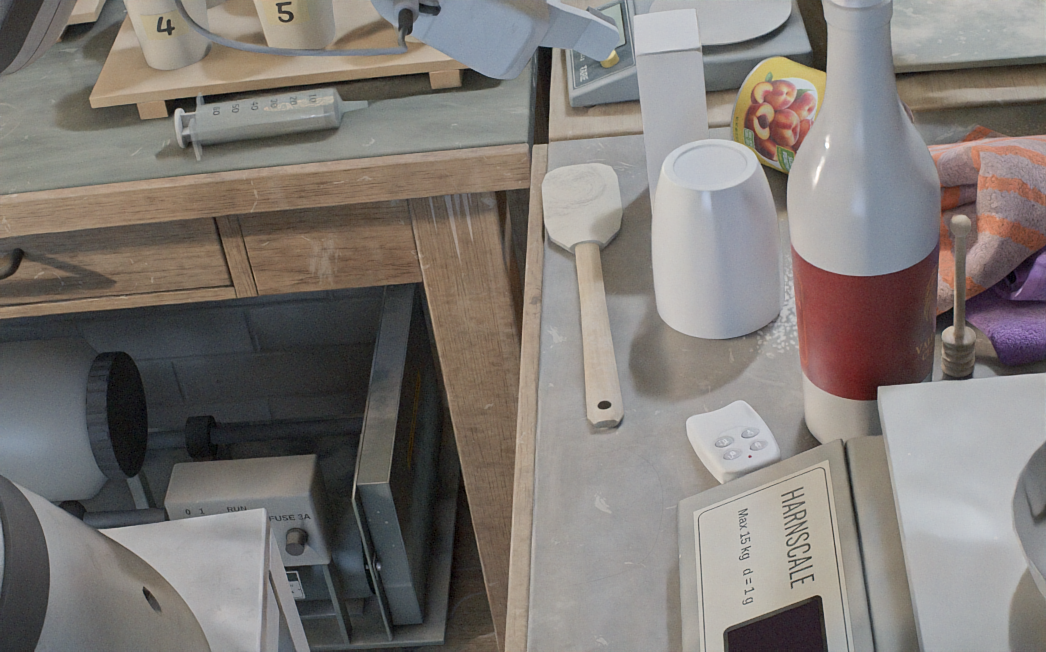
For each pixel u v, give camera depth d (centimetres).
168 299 148.1
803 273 95.2
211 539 109.2
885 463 90.5
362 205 141.6
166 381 232.4
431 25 76.5
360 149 134.6
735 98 133.8
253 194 135.0
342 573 184.9
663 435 105.1
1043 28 132.6
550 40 82.0
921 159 90.9
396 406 183.6
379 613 190.0
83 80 149.7
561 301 116.6
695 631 87.9
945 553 80.2
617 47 136.1
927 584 78.9
